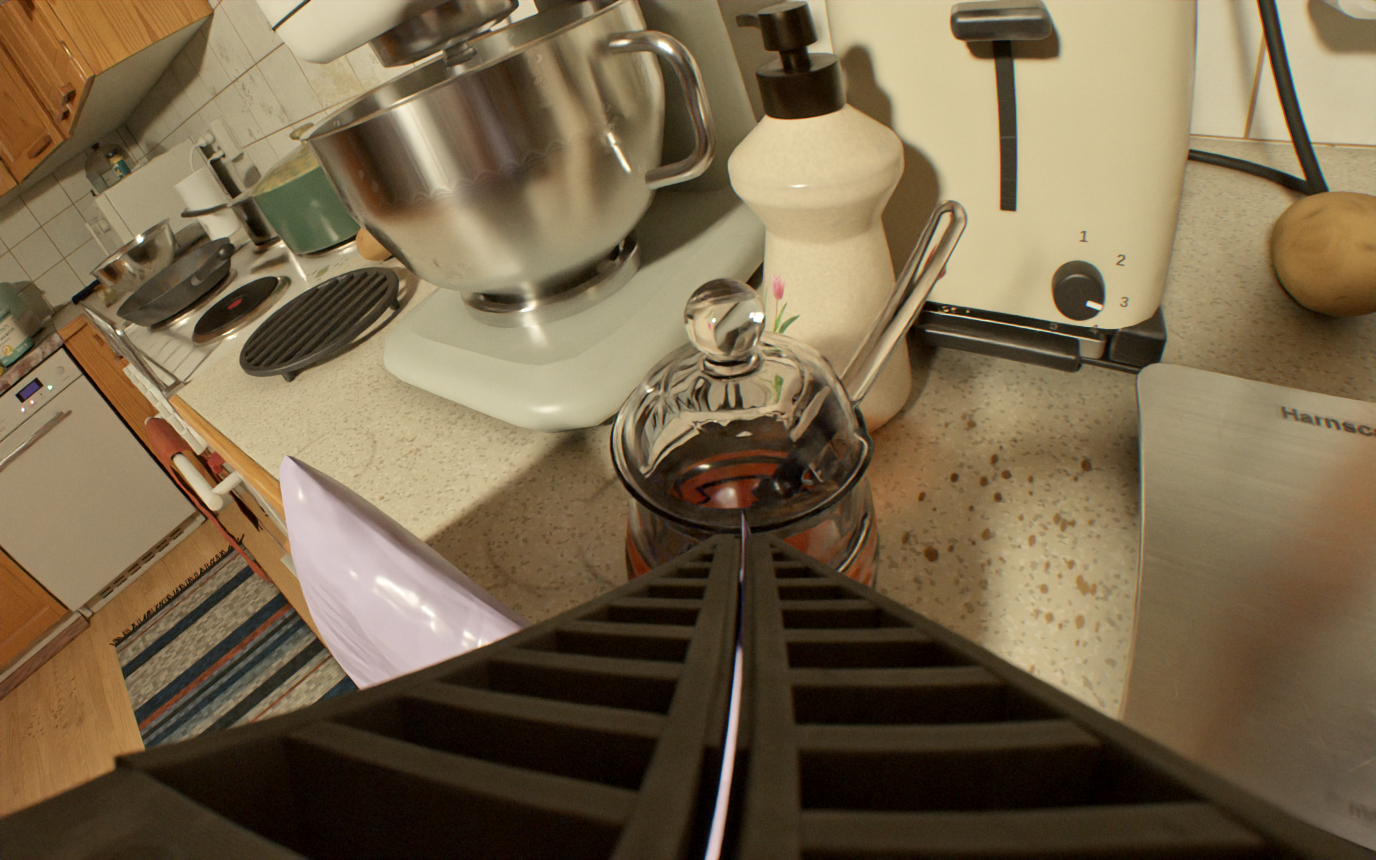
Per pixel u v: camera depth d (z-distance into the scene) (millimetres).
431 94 230
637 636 53
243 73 1206
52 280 2168
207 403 599
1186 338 99
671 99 328
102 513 1932
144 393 1040
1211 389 74
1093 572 98
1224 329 85
